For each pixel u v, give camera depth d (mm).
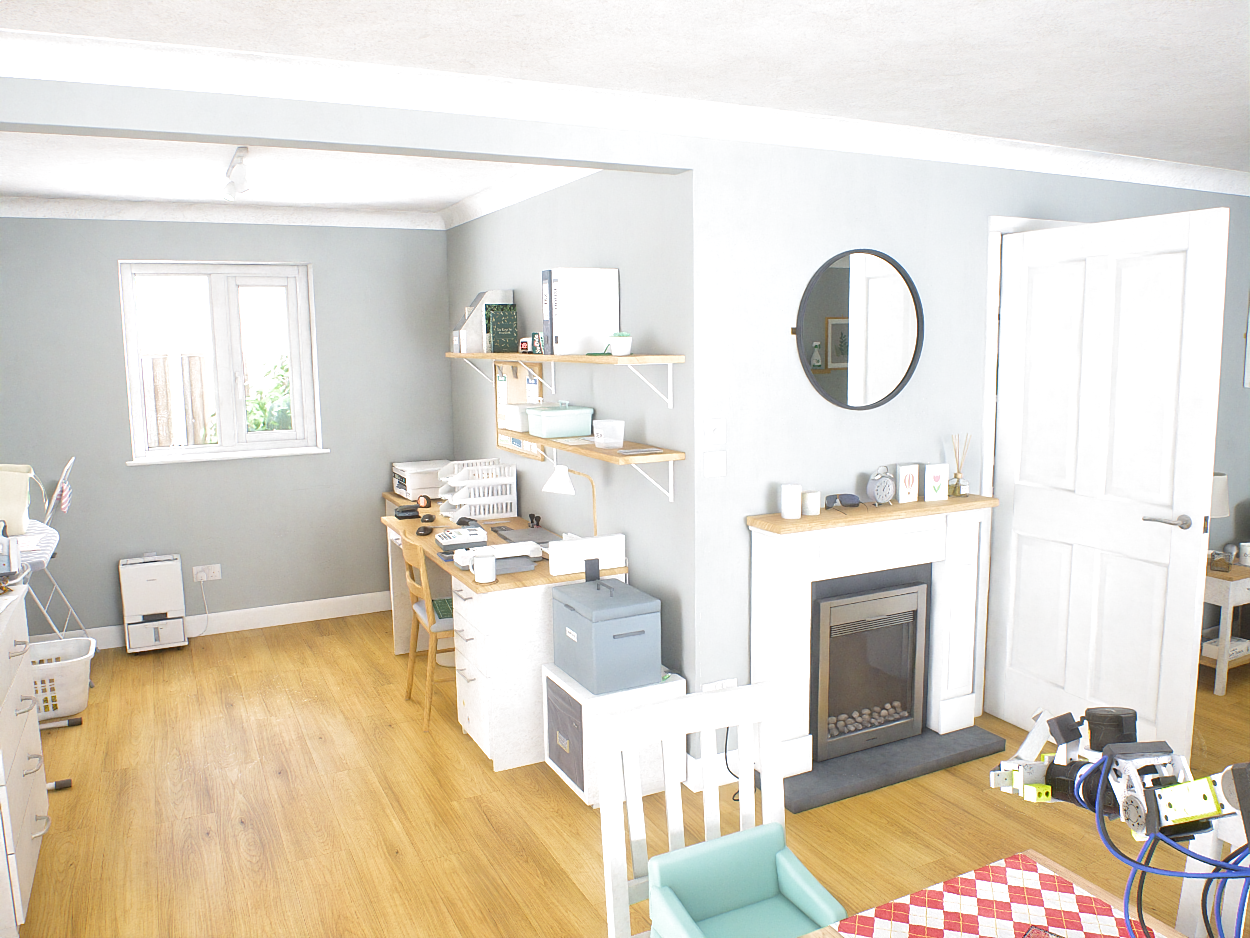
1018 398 3800
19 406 4806
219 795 3429
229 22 2188
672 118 3069
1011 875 1547
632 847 1864
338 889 2830
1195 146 3785
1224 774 963
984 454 3889
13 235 4707
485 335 4553
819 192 3386
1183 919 1499
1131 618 3393
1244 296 4630
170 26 2201
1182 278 3132
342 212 5383
